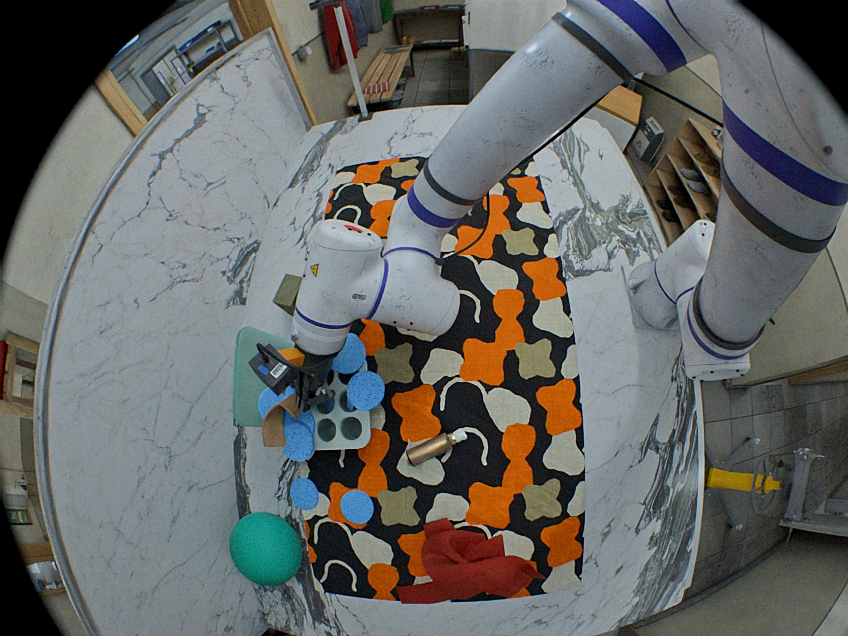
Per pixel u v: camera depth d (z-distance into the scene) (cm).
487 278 69.2
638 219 74.0
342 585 56.5
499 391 64.6
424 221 39.8
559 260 70.3
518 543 58.8
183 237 40.1
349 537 58.8
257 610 52.7
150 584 22.5
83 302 16.4
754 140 6.6
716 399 143.2
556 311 67.8
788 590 60.6
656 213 166.9
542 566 57.7
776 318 94.1
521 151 25.7
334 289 35.7
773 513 126.0
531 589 56.6
